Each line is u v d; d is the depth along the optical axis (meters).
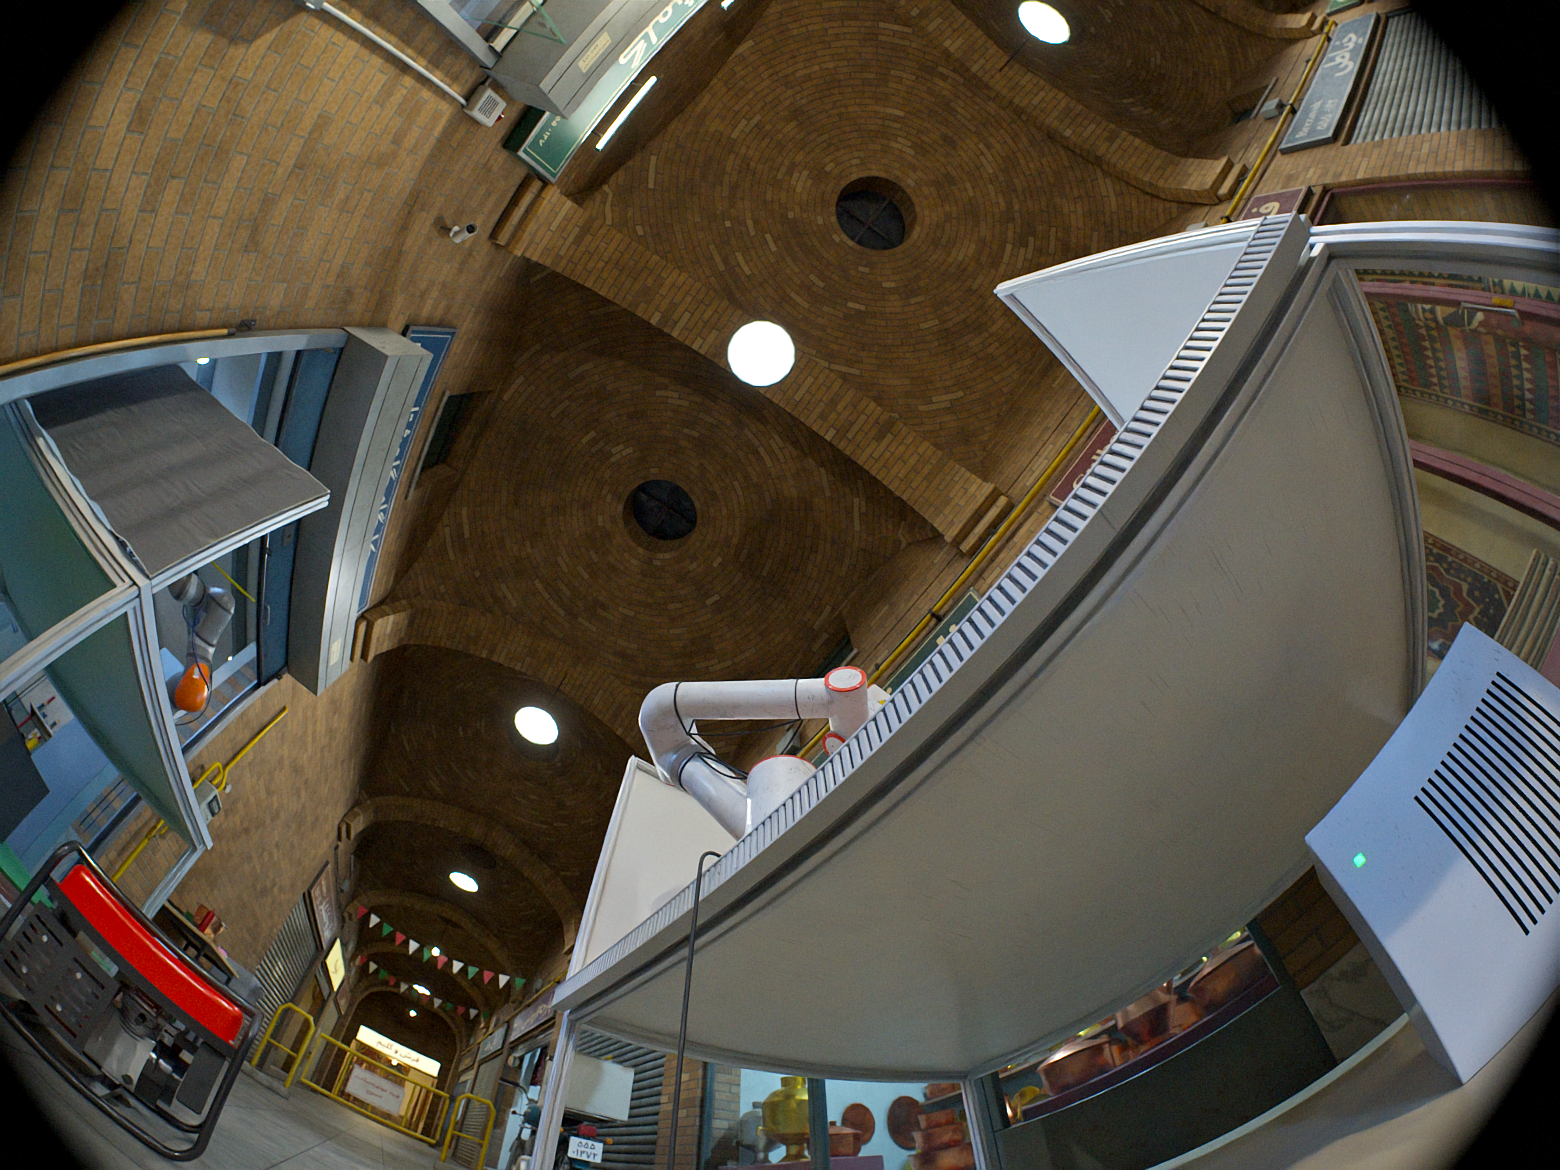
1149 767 0.478
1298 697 0.447
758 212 3.317
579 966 0.864
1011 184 3.033
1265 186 1.466
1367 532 0.340
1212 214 1.940
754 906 0.511
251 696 2.001
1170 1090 0.649
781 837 0.467
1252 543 0.355
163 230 0.466
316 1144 0.945
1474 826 0.104
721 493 4.494
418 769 5.531
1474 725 0.132
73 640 0.365
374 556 3.019
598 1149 1.749
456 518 4.033
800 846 0.474
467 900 7.367
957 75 2.514
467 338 2.652
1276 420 0.300
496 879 7.288
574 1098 1.959
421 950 8.277
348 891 5.640
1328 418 0.290
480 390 3.286
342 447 1.783
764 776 0.723
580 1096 1.989
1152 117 2.427
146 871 1.167
